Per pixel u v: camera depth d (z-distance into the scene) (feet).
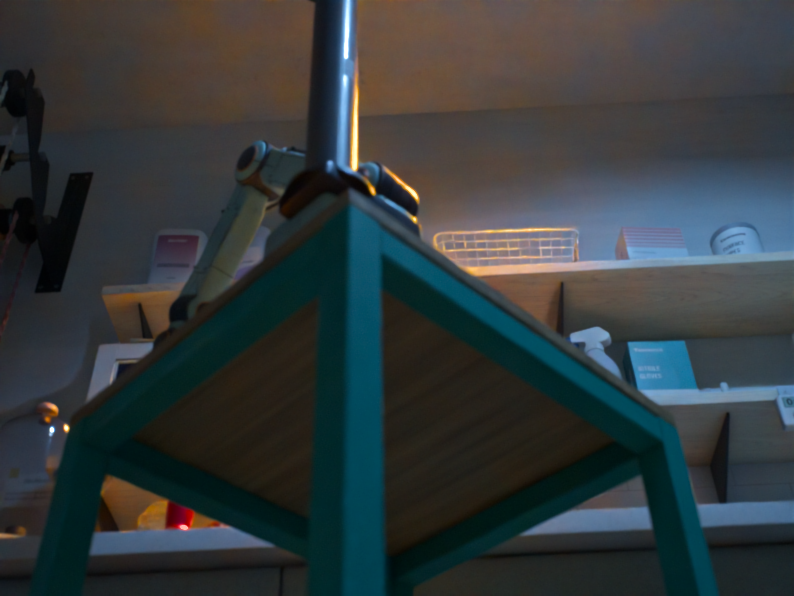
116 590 3.956
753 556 3.927
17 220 7.575
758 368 6.932
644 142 8.590
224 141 8.863
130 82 8.688
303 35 8.392
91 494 2.871
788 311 6.930
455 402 3.003
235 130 8.960
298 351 2.813
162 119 8.982
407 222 3.344
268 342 2.782
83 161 8.769
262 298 2.517
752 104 8.866
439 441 3.148
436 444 3.159
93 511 2.847
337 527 1.840
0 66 8.539
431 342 2.799
